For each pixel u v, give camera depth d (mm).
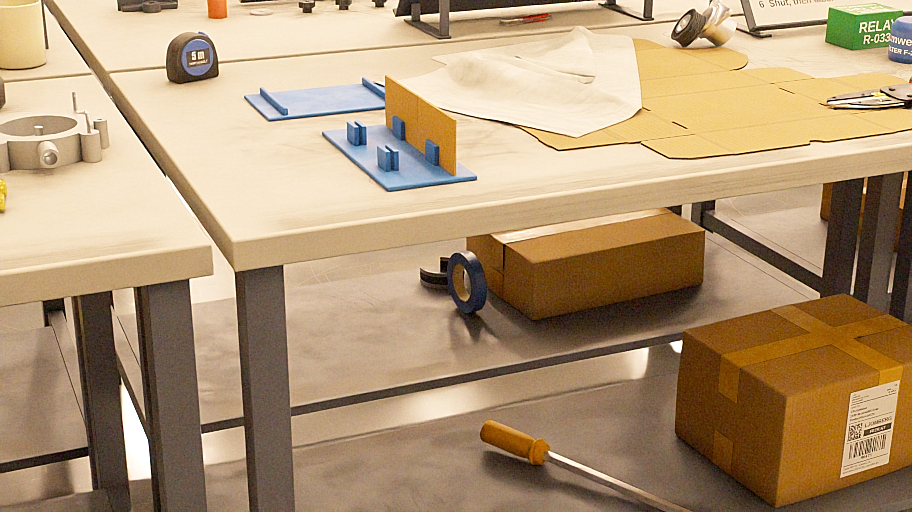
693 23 2087
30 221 1365
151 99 1818
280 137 1650
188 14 2365
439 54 2077
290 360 2545
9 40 1953
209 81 1913
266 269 1381
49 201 1423
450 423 2314
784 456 2028
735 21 2113
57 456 2223
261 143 1625
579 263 2721
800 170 1571
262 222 1363
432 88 1869
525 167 1538
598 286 2765
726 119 1719
